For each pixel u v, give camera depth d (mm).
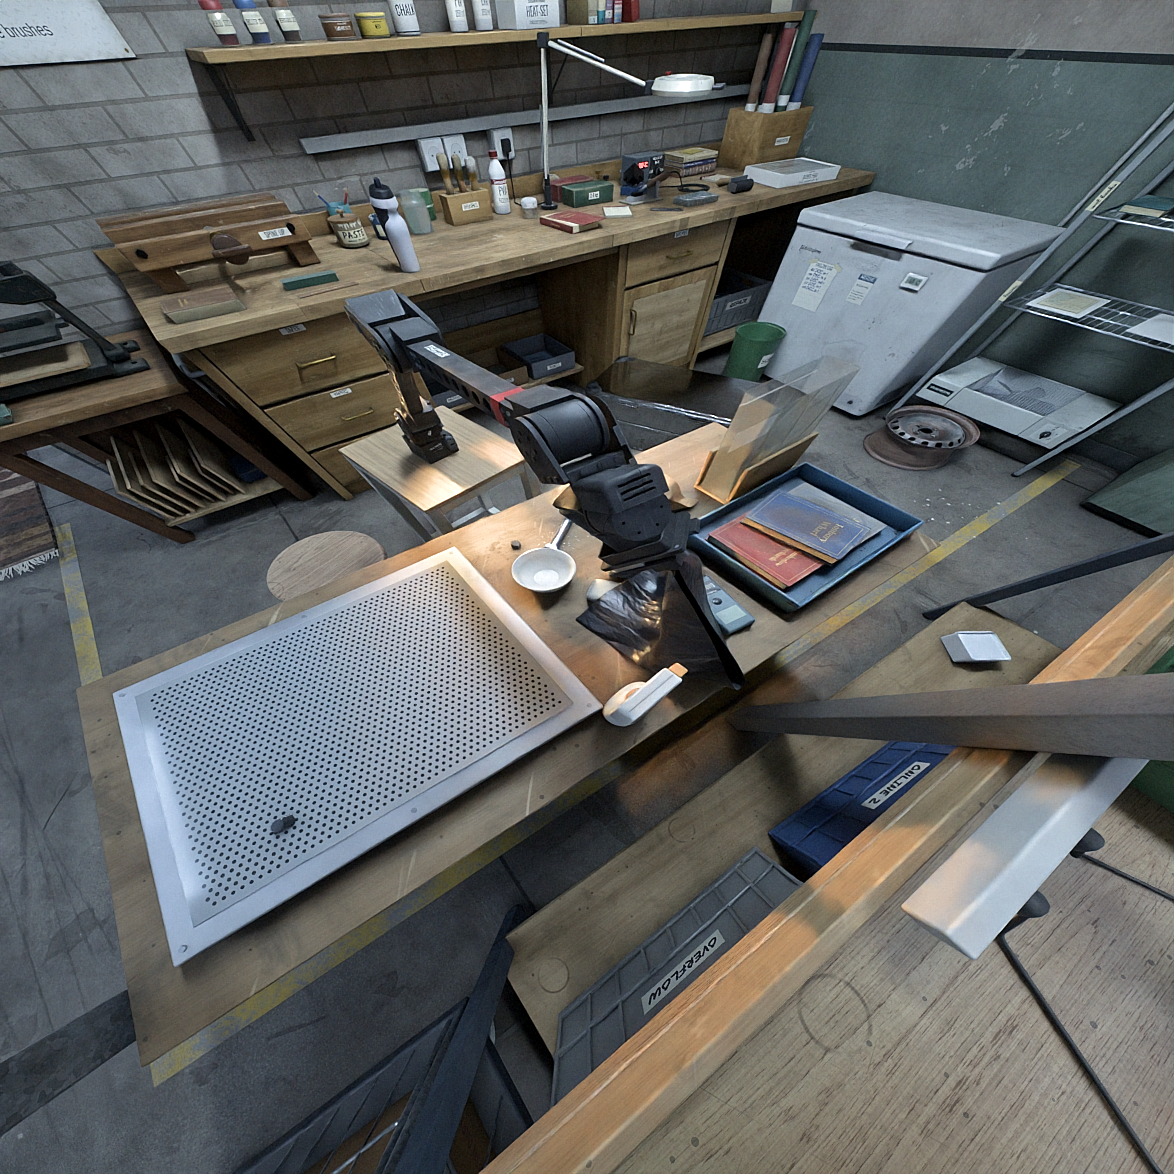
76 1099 862
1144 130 1310
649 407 1731
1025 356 1864
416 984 951
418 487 956
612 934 862
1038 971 375
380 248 1386
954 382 1829
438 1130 464
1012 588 1159
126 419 1266
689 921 825
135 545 1744
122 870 479
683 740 1246
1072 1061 344
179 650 641
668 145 1836
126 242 1072
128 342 1350
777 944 377
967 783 434
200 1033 913
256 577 1633
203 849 442
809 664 1377
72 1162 815
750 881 819
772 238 2237
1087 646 556
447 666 556
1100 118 1352
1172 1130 322
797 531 685
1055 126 1423
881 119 1712
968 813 408
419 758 490
